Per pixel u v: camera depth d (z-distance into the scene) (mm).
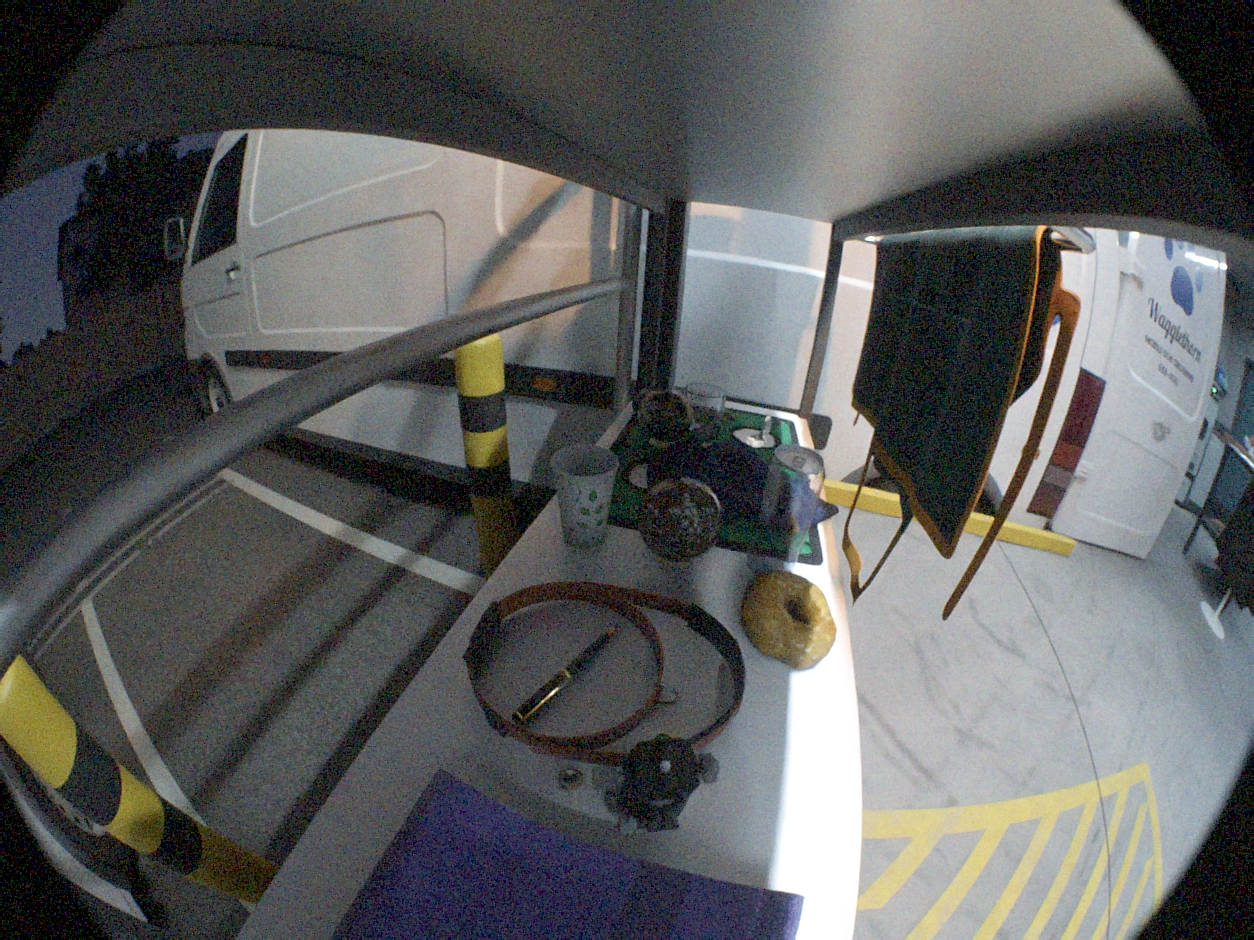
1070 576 866
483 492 1031
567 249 1163
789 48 123
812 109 195
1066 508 1010
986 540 313
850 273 972
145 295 4626
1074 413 835
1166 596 649
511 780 271
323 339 1619
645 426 735
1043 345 232
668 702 339
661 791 211
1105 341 682
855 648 737
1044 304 225
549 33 131
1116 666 515
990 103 91
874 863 366
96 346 3610
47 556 54
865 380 693
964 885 276
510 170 1085
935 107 126
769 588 407
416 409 1635
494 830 207
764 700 346
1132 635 576
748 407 995
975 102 99
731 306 1115
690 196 746
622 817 229
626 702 344
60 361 2623
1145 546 847
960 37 58
